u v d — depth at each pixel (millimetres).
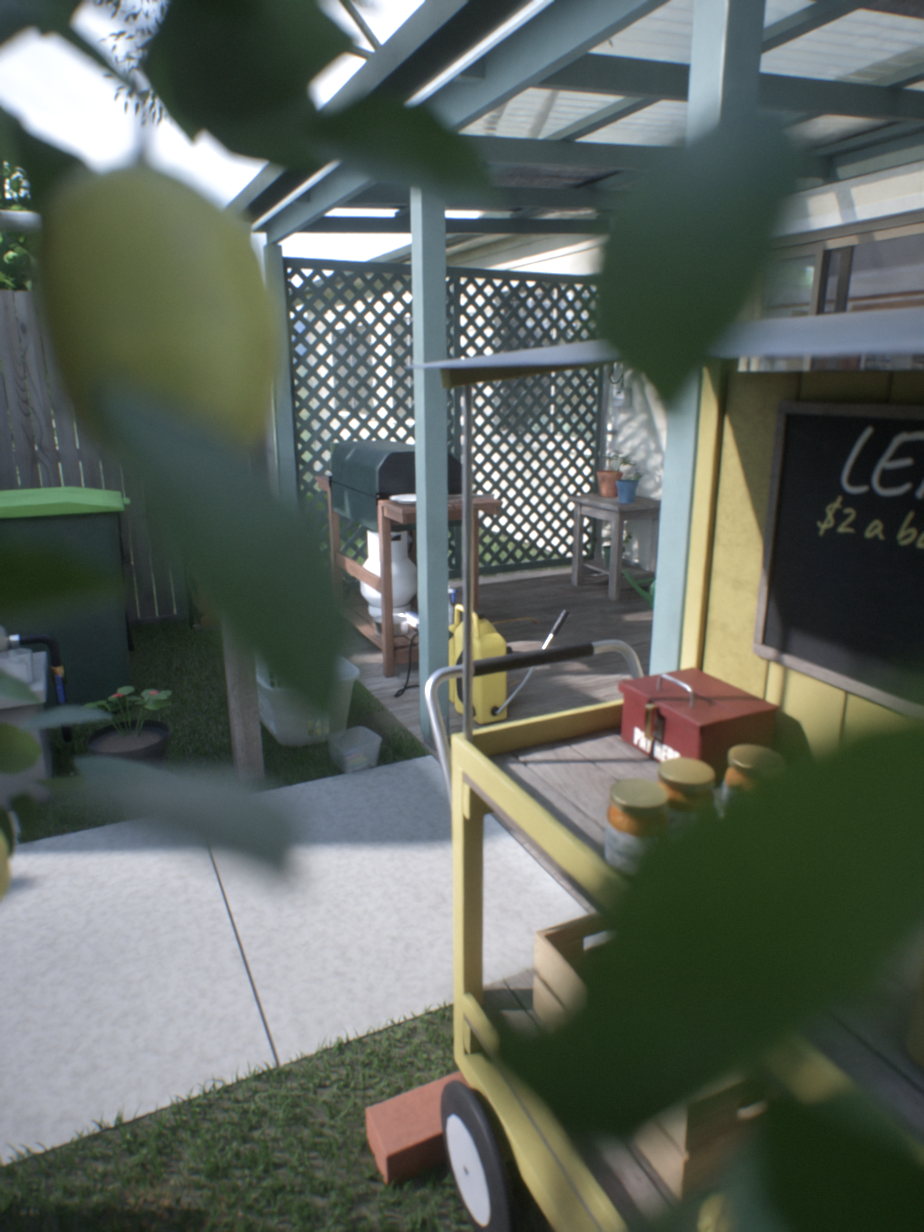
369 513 3821
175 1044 1744
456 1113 1347
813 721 82
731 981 98
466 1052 92
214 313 210
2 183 7394
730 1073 70
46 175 329
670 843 94
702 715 1200
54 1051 1727
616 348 124
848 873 88
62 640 3283
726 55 1405
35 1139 1527
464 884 1316
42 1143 1519
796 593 1208
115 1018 1816
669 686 1313
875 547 1078
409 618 4240
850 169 3747
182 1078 1660
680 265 127
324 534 138
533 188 4127
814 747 84
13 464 4226
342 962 1988
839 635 1148
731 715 1200
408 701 3595
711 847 92
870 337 573
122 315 201
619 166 3357
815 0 2135
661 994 58
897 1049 733
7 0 87
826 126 3456
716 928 96
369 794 2792
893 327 661
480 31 1913
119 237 201
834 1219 135
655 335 124
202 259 207
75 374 207
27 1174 1462
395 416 5099
